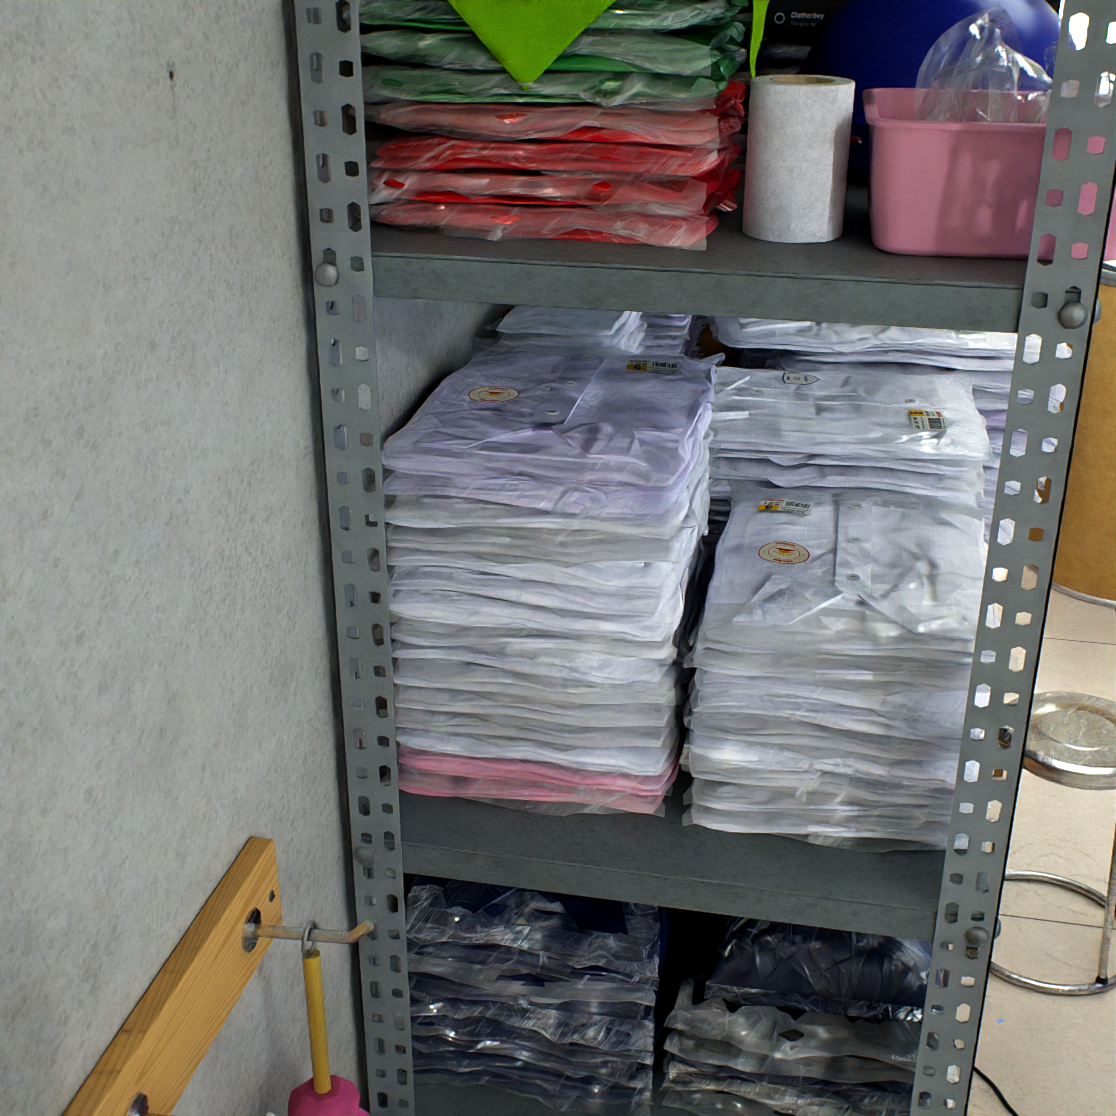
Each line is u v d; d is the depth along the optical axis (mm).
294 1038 1074
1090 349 3794
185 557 821
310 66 889
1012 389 884
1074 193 831
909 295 876
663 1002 1295
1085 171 825
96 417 709
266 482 928
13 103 617
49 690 688
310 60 888
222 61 812
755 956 1218
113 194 707
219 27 805
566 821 1149
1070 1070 2399
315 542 1026
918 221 912
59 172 657
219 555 867
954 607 1102
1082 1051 2439
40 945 700
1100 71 802
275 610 963
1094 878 2869
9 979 675
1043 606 937
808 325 1612
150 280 751
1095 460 3861
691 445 1129
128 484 747
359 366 964
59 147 655
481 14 903
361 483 999
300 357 967
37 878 692
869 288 879
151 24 729
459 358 1365
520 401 1175
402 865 1132
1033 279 855
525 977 1229
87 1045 757
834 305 888
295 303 950
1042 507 910
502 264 919
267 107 879
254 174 868
